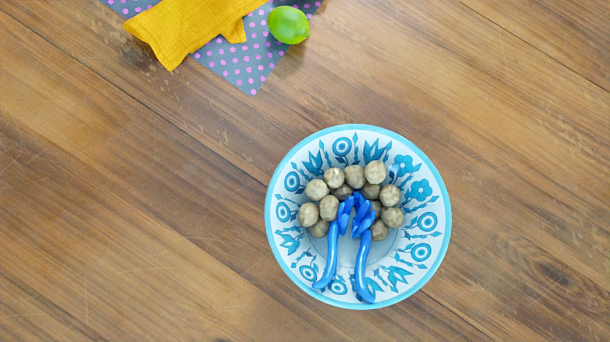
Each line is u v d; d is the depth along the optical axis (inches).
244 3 43.31
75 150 40.54
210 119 41.53
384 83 42.83
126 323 38.30
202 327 38.49
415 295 39.67
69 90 41.43
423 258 36.39
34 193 39.77
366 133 37.33
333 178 36.75
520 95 43.18
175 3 41.89
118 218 39.71
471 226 40.90
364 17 43.86
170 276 39.07
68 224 39.45
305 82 42.52
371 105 42.41
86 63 41.92
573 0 45.04
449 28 44.04
